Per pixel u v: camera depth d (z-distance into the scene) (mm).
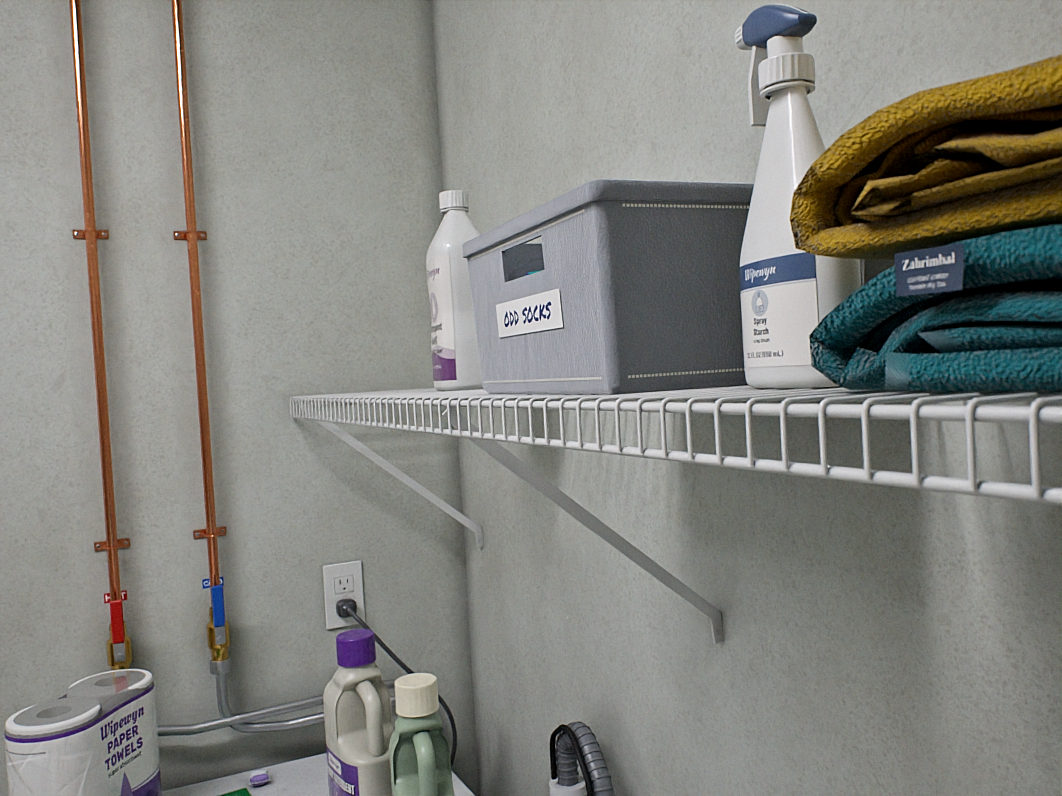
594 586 1251
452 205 1214
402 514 1656
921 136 408
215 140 1521
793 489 874
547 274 714
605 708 1244
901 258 393
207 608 1511
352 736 1311
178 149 1496
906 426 746
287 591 1567
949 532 714
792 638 889
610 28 1123
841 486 817
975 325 435
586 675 1289
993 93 360
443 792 1182
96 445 1441
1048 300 346
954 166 379
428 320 1680
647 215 638
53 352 1416
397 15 1658
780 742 915
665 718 1107
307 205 1586
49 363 1414
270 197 1559
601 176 1165
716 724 1012
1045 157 349
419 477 1671
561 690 1366
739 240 668
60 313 1421
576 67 1207
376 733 1279
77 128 1432
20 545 1395
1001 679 680
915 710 756
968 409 334
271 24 1561
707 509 1003
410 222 1666
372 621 1631
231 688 1527
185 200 1466
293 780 1456
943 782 735
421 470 1672
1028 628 657
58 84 1421
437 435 1686
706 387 668
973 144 364
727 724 994
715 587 998
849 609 817
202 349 1474
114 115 1455
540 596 1413
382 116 1644
